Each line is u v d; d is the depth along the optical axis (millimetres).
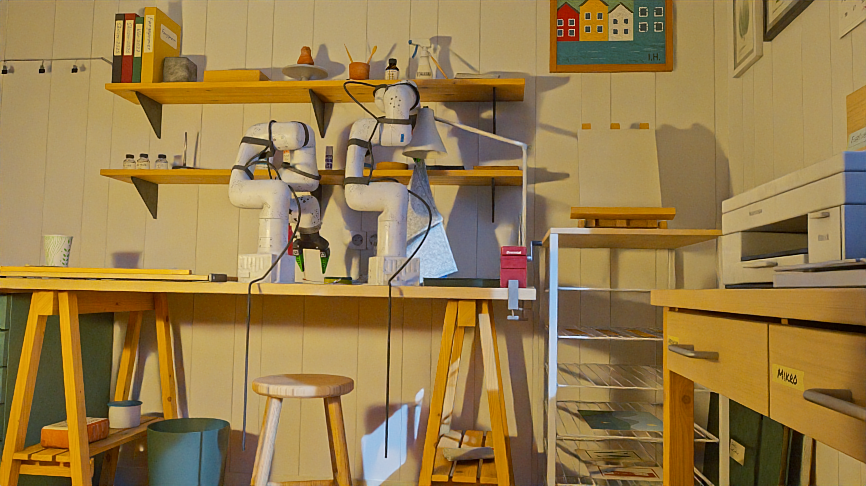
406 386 2418
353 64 2381
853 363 511
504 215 2425
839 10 1561
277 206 1857
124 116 2595
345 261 2471
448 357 1762
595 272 2380
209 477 2101
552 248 1806
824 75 1650
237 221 2522
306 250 2488
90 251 2571
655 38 2398
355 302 2457
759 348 702
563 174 2414
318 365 2454
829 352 549
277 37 2556
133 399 2514
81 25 2639
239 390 2477
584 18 2428
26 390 1880
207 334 2503
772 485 1683
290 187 1902
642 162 2123
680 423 1108
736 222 1077
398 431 2410
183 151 2562
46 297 1864
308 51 2415
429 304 2430
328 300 2467
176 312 2521
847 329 666
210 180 2443
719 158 2364
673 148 2382
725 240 1130
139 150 2579
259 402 2468
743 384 747
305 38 2544
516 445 2366
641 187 2089
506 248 1714
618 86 2416
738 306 725
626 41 2407
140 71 2382
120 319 2541
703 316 904
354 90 2349
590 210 2033
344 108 2511
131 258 2553
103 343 2469
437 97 2415
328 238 2483
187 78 2423
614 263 2375
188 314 2516
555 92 2437
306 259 2486
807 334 590
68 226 2587
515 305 1693
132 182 2529
